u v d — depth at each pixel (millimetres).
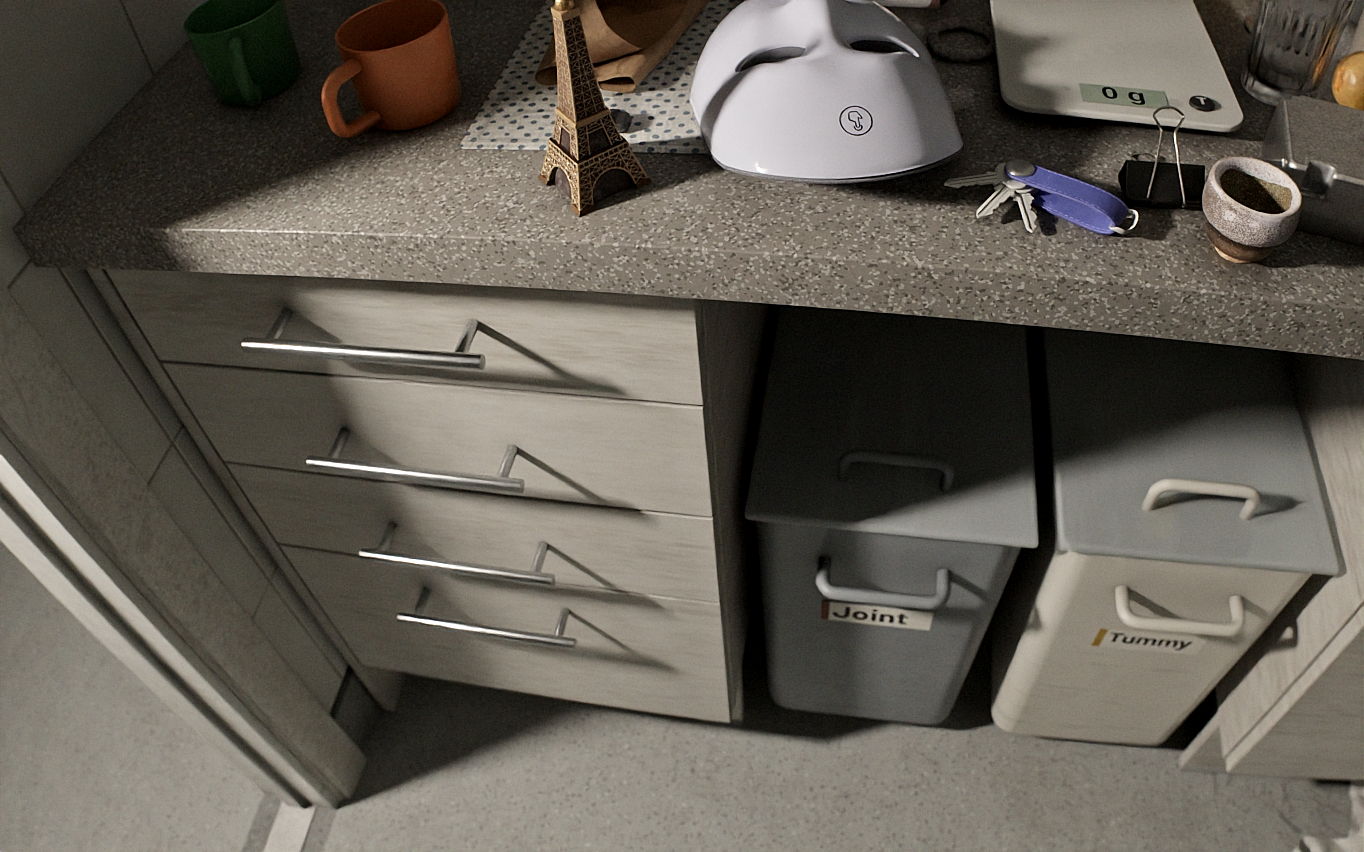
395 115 672
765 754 1303
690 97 658
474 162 650
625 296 668
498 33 771
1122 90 626
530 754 1326
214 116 732
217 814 1287
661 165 630
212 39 686
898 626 1056
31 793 1313
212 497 975
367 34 687
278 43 717
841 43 585
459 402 791
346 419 839
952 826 1216
